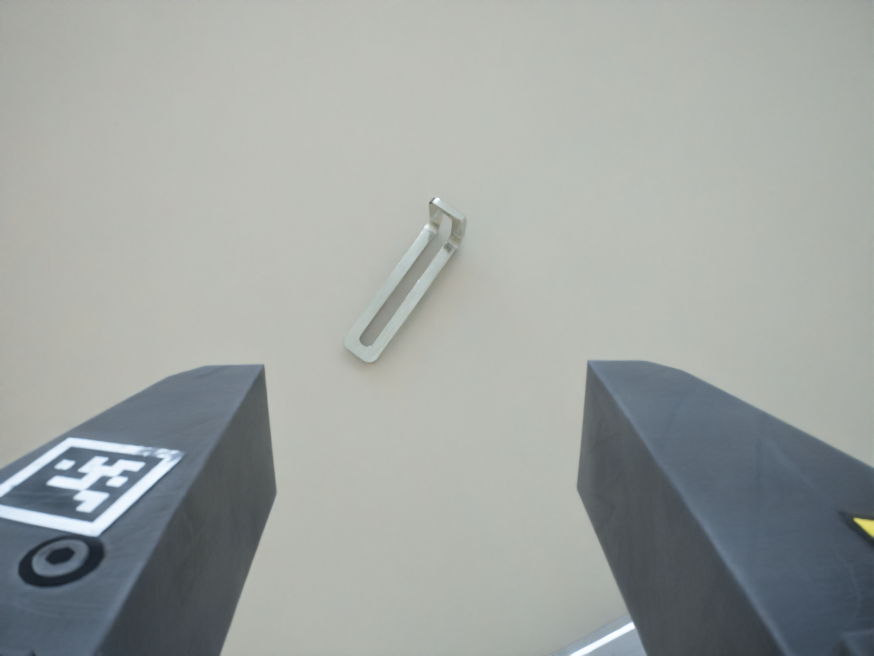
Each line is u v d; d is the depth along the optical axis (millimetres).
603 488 99
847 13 269
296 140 259
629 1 269
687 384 99
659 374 103
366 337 246
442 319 247
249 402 98
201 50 266
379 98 262
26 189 257
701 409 90
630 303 247
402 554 233
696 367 243
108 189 256
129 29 269
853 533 60
